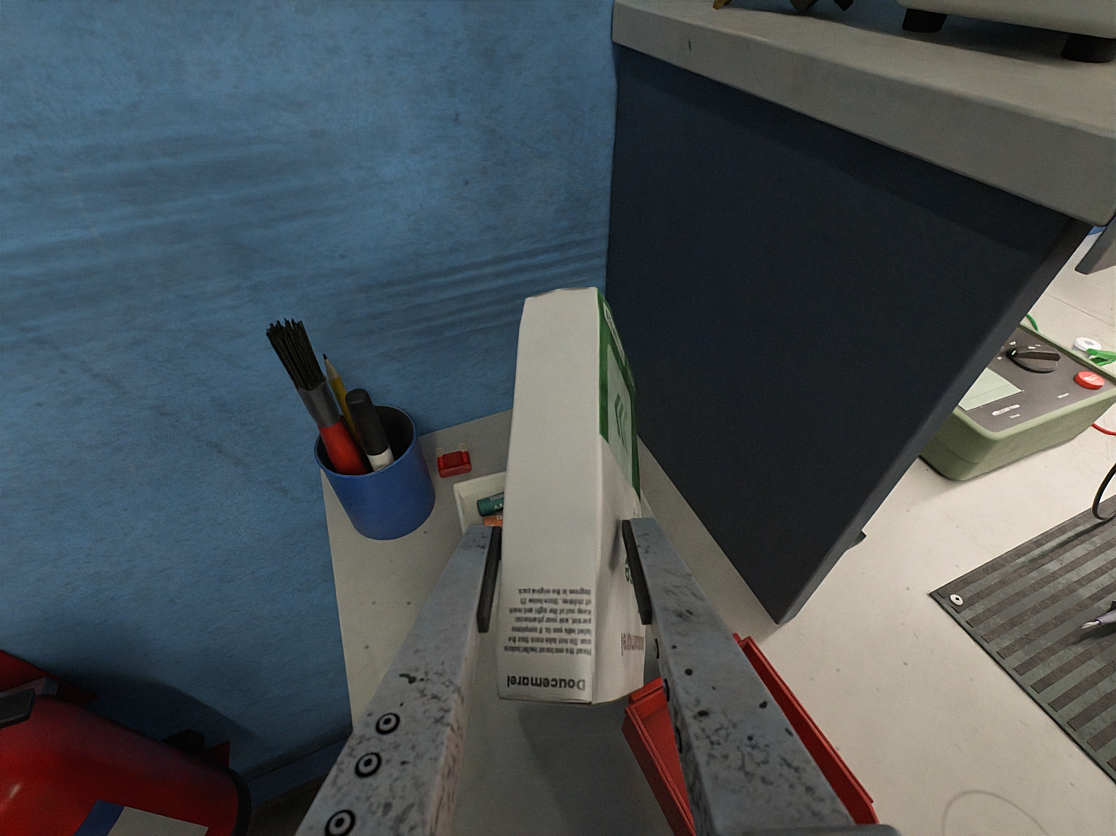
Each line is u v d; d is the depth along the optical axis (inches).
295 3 10.40
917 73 7.01
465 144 13.45
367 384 17.17
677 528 16.49
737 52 9.42
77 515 16.07
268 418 16.51
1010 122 6.01
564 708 12.85
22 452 14.12
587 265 17.55
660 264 14.37
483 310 17.07
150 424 15.06
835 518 10.90
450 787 2.95
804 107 8.47
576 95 13.75
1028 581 15.02
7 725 14.84
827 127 8.45
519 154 14.17
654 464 18.37
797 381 10.76
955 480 17.75
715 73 10.07
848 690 13.09
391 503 15.04
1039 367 18.15
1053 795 11.53
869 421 9.37
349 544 16.18
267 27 10.47
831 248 9.05
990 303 6.97
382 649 13.90
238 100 11.04
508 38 12.27
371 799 2.62
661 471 18.14
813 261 9.49
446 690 3.25
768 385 11.64
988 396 17.36
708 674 3.27
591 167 15.27
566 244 16.67
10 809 15.74
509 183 14.60
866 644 13.89
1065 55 7.54
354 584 15.23
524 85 13.08
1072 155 5.59
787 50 8.46
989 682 13.19
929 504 17.06
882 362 8.77
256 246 13.06
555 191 15.31
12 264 11.34
